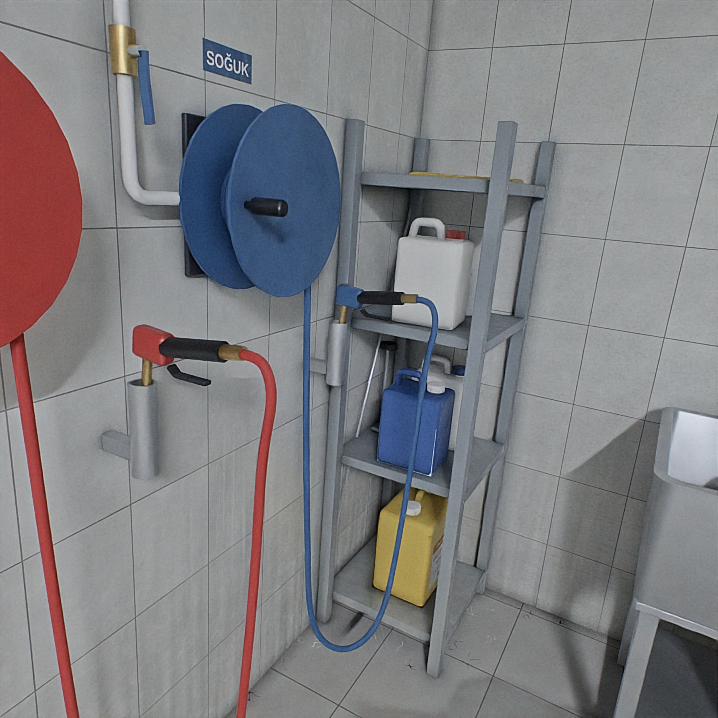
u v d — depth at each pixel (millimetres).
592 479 1797
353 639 1787
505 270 1783
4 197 616
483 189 1335
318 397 1591
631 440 1715
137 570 1115
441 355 1951
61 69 796
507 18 1628
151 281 1002
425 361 1318
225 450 1277
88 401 939
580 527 1850
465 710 1575
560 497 1859
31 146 630
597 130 1580
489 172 1742
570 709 1606
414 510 1759
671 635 1693
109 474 1007
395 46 1575
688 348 1590
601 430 1750
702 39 1430
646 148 1535
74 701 835
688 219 1524
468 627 1873
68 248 690
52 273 679
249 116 1064
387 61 1553
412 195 1828
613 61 1528
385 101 1587
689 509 1164
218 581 1354
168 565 1190
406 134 1737
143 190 900
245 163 926
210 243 1041
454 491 1506
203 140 979
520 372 1832
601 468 1776
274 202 908
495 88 1682
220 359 809
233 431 1288
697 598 1195
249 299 1244
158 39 920
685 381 1611
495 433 1919
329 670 1668
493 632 1861
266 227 1004
